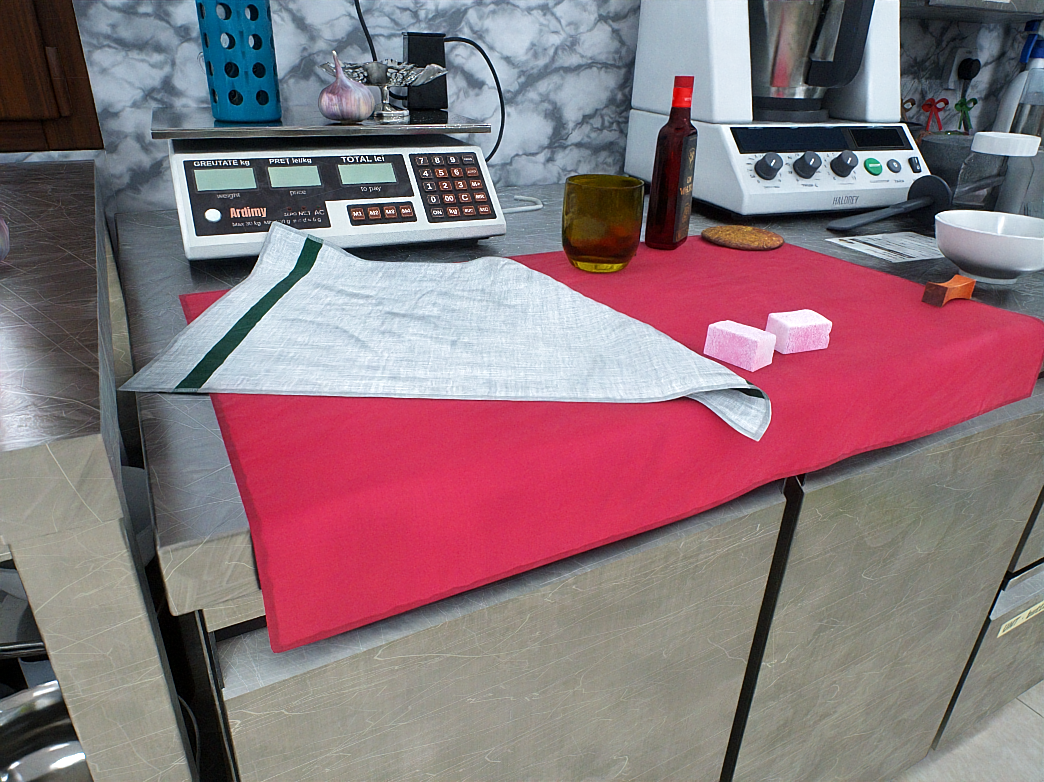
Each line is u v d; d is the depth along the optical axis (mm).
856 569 663
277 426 409
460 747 486
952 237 703
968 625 869
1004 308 646
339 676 406
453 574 382
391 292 626
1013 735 1212
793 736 751
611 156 1194
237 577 333
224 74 704
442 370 482
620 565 489
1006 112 1329
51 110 794
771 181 919
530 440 402
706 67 940
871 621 727
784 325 521
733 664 624
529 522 395
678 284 676
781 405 471
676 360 482
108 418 312
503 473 380
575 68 1098
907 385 530
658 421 430
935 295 637
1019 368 605
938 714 954
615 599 502
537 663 489
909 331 582
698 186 991
